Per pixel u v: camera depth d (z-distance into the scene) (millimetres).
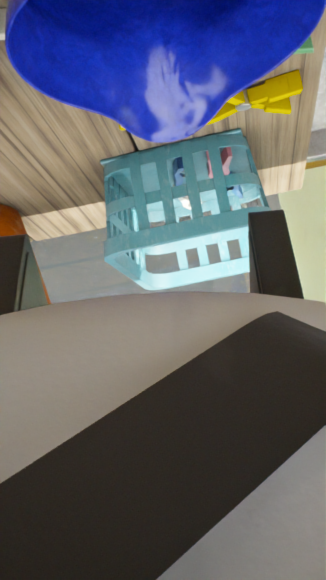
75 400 54
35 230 851
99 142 636
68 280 1136
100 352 58
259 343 57
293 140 709
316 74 578
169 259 1119
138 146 660
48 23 263
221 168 646
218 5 280
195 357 55
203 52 281
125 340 59
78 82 270
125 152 668
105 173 678
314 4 242
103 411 53
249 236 92
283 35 260
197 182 649
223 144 653
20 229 752
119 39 282
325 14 492
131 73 284
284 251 87
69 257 1142
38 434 53
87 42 273
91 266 1136
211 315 61
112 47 278
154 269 1124
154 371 56
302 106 634
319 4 239
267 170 781
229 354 55
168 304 63
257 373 54
